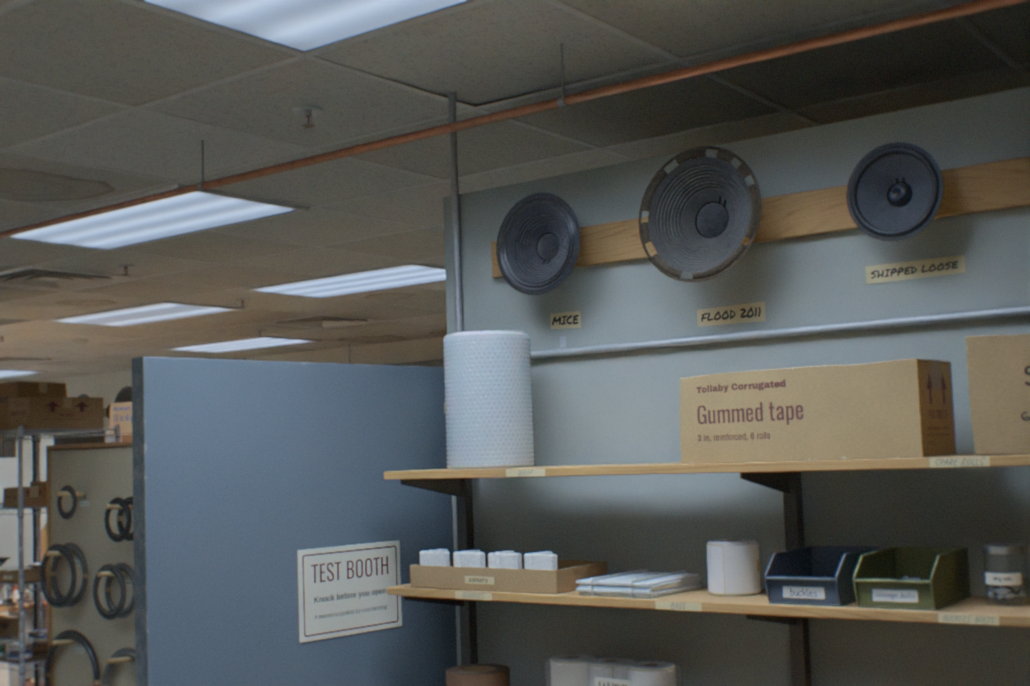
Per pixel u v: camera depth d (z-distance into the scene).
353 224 4.848
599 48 2.818
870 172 2.416
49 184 3.945
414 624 3.026
